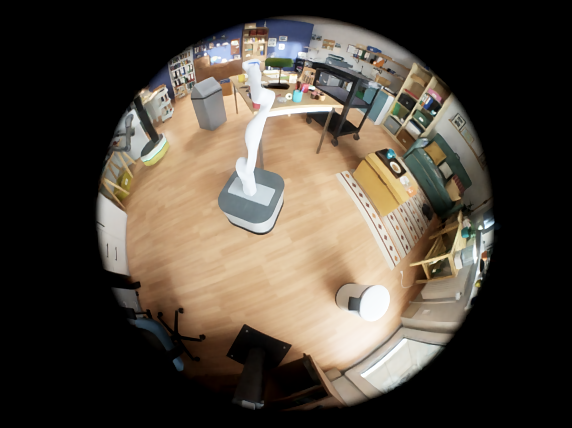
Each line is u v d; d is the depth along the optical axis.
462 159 1.192
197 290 0.972
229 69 2.552
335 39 1.786
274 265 1.175
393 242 1.397
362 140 2.063
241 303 1.006
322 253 1.267
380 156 1.243
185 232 1.154
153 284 0.860
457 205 1.236
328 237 1.333
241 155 1.591
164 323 0.663
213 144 1.630
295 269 1.184
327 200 1.488
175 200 1.258
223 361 0.712
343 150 1.856
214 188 1.378
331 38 1.832
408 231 1.486
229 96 2.315
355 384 0.515
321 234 1.336
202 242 1.151
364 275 1.225
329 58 2.133
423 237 1.497
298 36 2.152
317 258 1.244
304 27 1.729
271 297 1.065
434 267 1.083
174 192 1.292
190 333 0.769
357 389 0.454
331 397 0.250
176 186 1.324
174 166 1.428
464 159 1.143
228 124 1.834
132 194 1.162
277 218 1.319
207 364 0.643
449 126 1.158
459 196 1.167
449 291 0.649
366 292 0.764
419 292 1.181
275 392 0.429
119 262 0.640
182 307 0.865
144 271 0.877
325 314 1.050
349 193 1.560
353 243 1.340
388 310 1.088
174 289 0.916
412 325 0.858
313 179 1.570
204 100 1.213
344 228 1.390
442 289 0.767
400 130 2.118
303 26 1.675
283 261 1.199
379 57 1.330
